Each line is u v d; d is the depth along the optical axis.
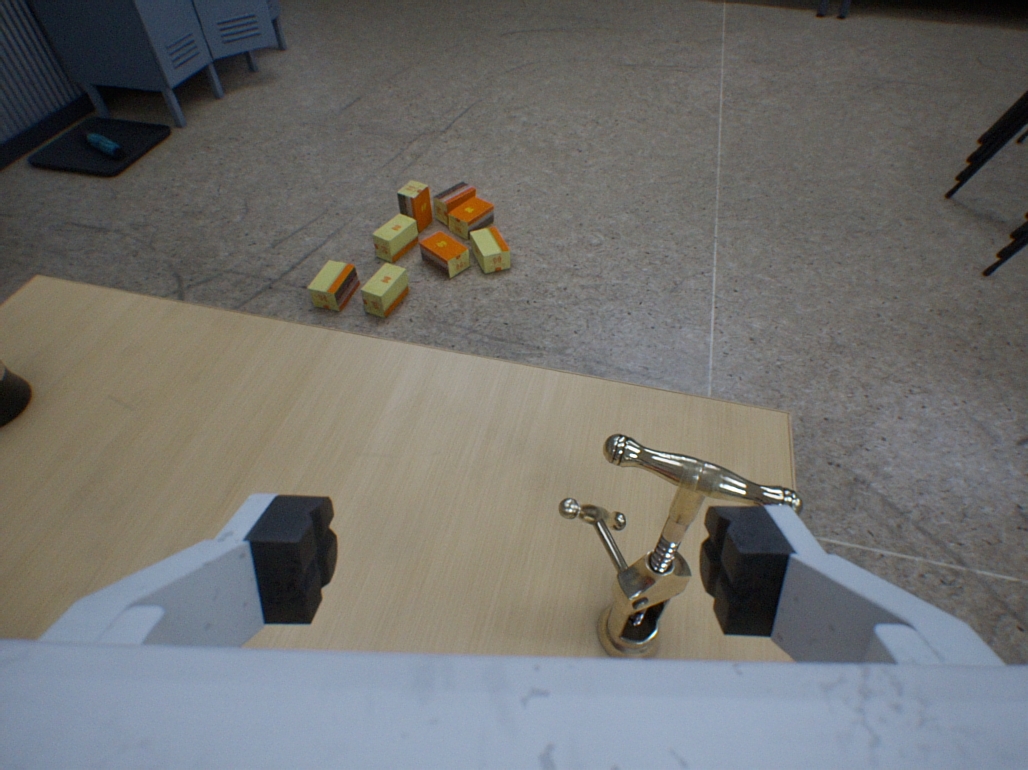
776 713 0.057
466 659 0.064
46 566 0.404
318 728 0.055
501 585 0.396
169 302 0.583
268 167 2.229
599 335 1.635
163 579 0.086
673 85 2.708
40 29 2.271
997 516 1.270
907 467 1.353
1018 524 1.257
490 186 2.137
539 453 0.466
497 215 2.017
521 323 1.667
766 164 2.243
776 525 0.103
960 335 1.636
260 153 2.299
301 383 0.514
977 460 1.365
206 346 0.543
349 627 0.378
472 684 0.060
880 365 1.562
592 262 1.848
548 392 0.507
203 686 0.059
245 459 0.462
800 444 1.395
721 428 0.482
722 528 0.106
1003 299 1.736
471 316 1.686
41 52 2.296
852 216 2.016
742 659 0.365
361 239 1.927
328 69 2.830
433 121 2.471
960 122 2.481
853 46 3.035
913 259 1.861
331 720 0.056
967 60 2.927
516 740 0.054
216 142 2.359
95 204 2.069
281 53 2.965
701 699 0.058
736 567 0.097
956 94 2.663
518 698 0.058
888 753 0.053
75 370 0.524
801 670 0.063
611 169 2.216
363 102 2.592
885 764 0.052
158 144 2.351
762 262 1.849
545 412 0.493
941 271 1.822
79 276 1.807
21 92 2.250
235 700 0.058
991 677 0.062
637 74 2.788
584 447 0.470
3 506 0.434
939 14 3.373
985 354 1.588
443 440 0.474
